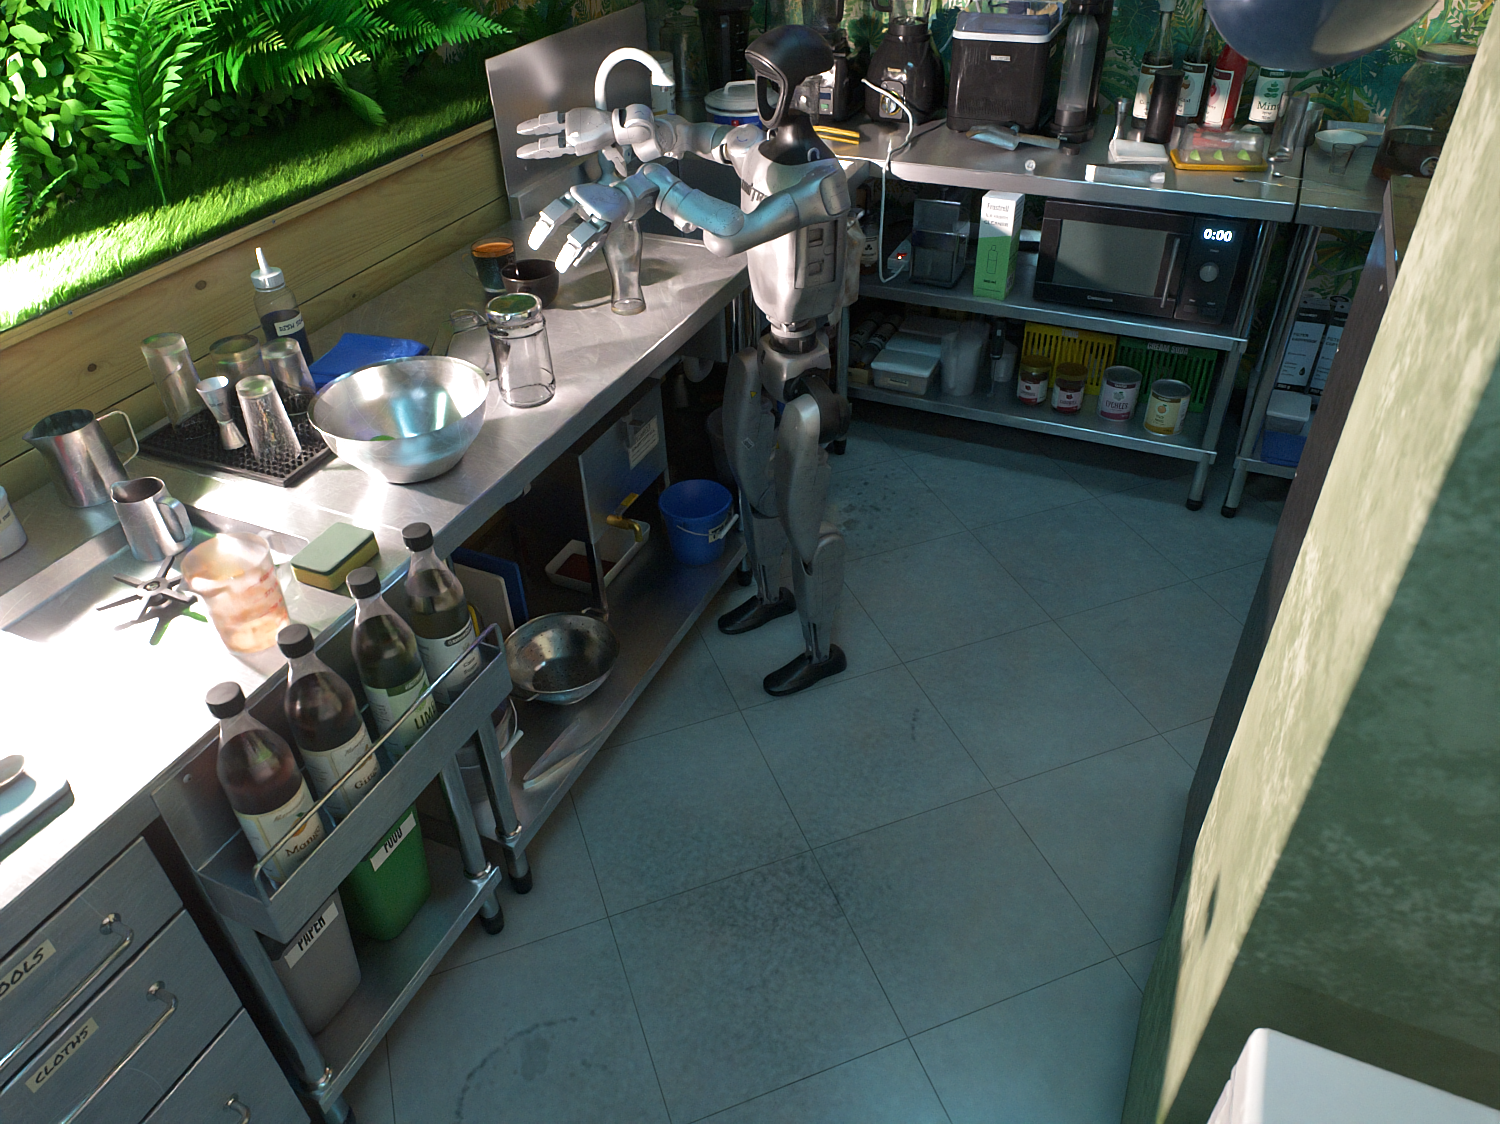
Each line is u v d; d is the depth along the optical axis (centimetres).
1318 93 272.1
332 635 127.7
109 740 113.2
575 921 191.1
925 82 282.3
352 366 178.1
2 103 165.3
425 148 211.4
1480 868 82.2
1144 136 271.9
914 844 202.3
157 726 114.6
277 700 121.6
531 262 201.8
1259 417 265.3
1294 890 91.4
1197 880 140.0
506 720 186.4
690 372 268.5
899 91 283.8
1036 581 265.0
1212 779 172.9
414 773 131.6
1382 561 76.3
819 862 199.7
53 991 104.0
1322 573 101.4
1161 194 243.6
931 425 328.0
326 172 192.0
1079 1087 164.7
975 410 297.2
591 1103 165.0
